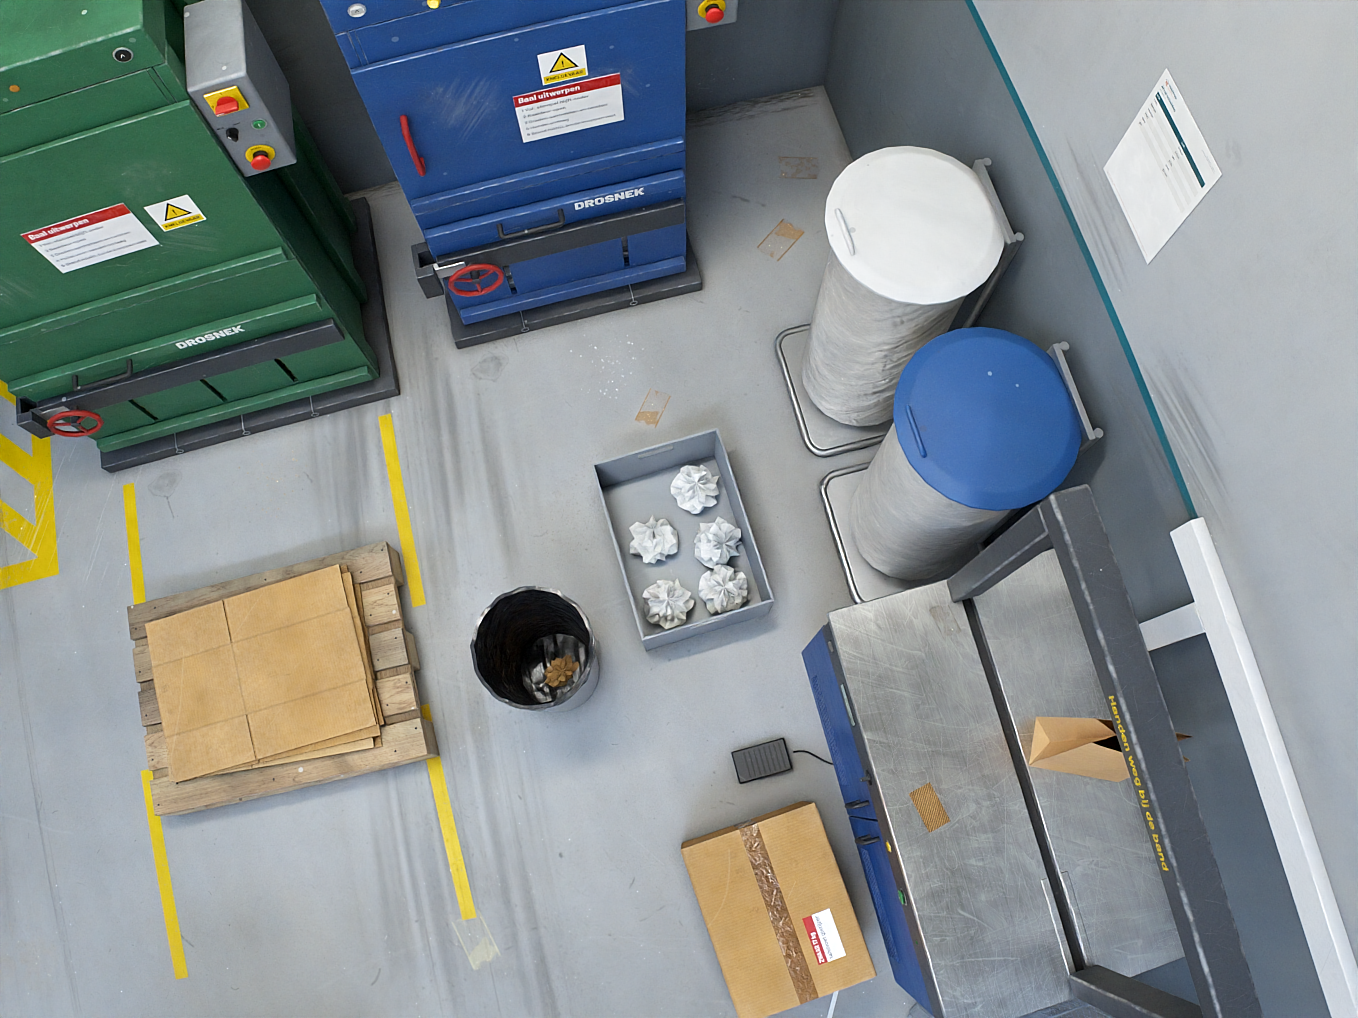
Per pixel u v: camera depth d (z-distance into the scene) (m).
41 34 1.556
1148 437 1.929
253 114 1.847
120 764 2.732
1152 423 1.902
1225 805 1.921
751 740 2.789
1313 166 1.285
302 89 2.761
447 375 3.094
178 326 2.428
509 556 2.932
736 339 3.138
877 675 2.103
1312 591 1.515
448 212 2.497
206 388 2.766
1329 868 1.598
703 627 2.763
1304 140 1.287
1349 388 1.329
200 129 1.815
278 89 1.973
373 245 3.181
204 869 2.653
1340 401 1.354
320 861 2.670
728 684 2.834
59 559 2.906
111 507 2.958
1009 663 2.112
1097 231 1.922
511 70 2.072
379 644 2.709
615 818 2.723
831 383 2.786
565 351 3.121
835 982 2.328
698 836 2.711
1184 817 1.381
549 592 2.392
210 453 3.013
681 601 2.792
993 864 1.990
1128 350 1.924
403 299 3.169
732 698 2.822
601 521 2.966
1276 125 1.335
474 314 2.971
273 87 1.933
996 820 2.017
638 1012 2.571
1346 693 1.475
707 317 3.159
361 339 2.873
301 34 2.563
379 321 3.080
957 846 2.001
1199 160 1.534
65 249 2.003
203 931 2.602
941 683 2.099
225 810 2.703
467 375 3.095
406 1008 2.560
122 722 2.767
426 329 3.139
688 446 2.875
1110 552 1.496
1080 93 1.837
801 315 3.165
